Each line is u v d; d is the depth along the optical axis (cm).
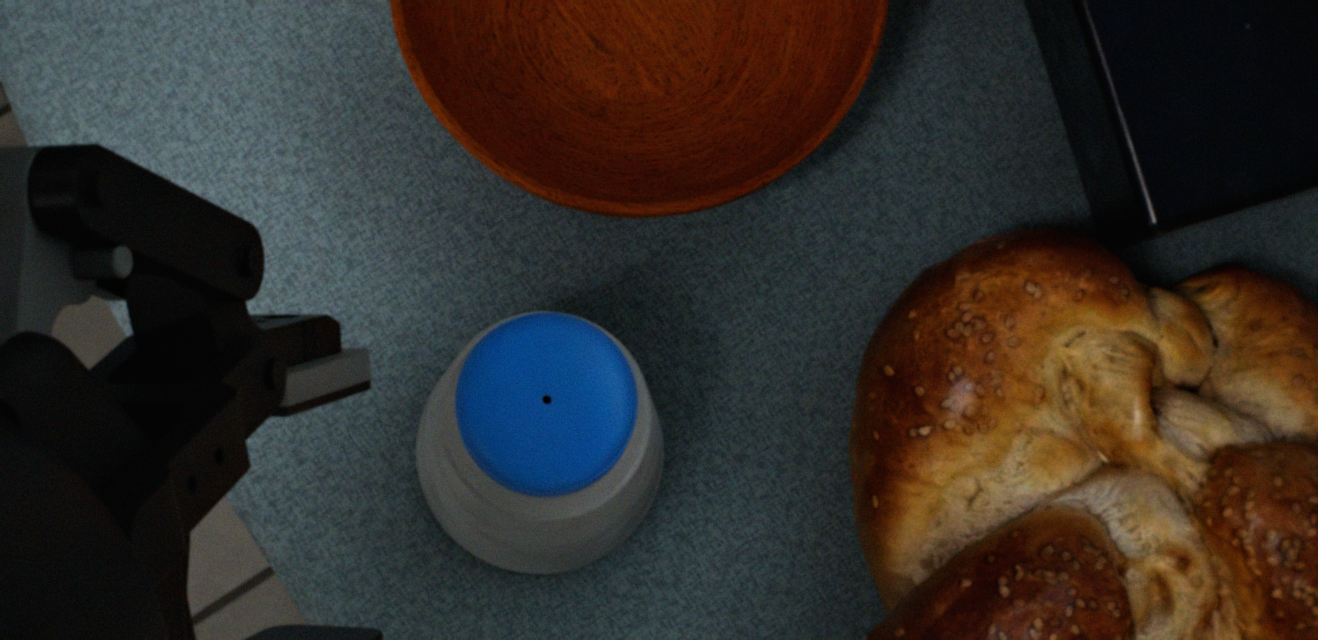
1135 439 59.6
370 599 63.2
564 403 53.2
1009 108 66.1
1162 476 59.7
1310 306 62.4
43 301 33.9
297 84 65.1
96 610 29.2
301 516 63.5
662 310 64.7
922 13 66.4
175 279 36.8
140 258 35.4
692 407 64.4
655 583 63.6
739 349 64.7
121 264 34.5
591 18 65.0
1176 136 61.0
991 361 59.6
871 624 63.8
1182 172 61.0
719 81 64.6
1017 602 56.6
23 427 32.2
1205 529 58.8
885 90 66.0
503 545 59.8
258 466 63.6
